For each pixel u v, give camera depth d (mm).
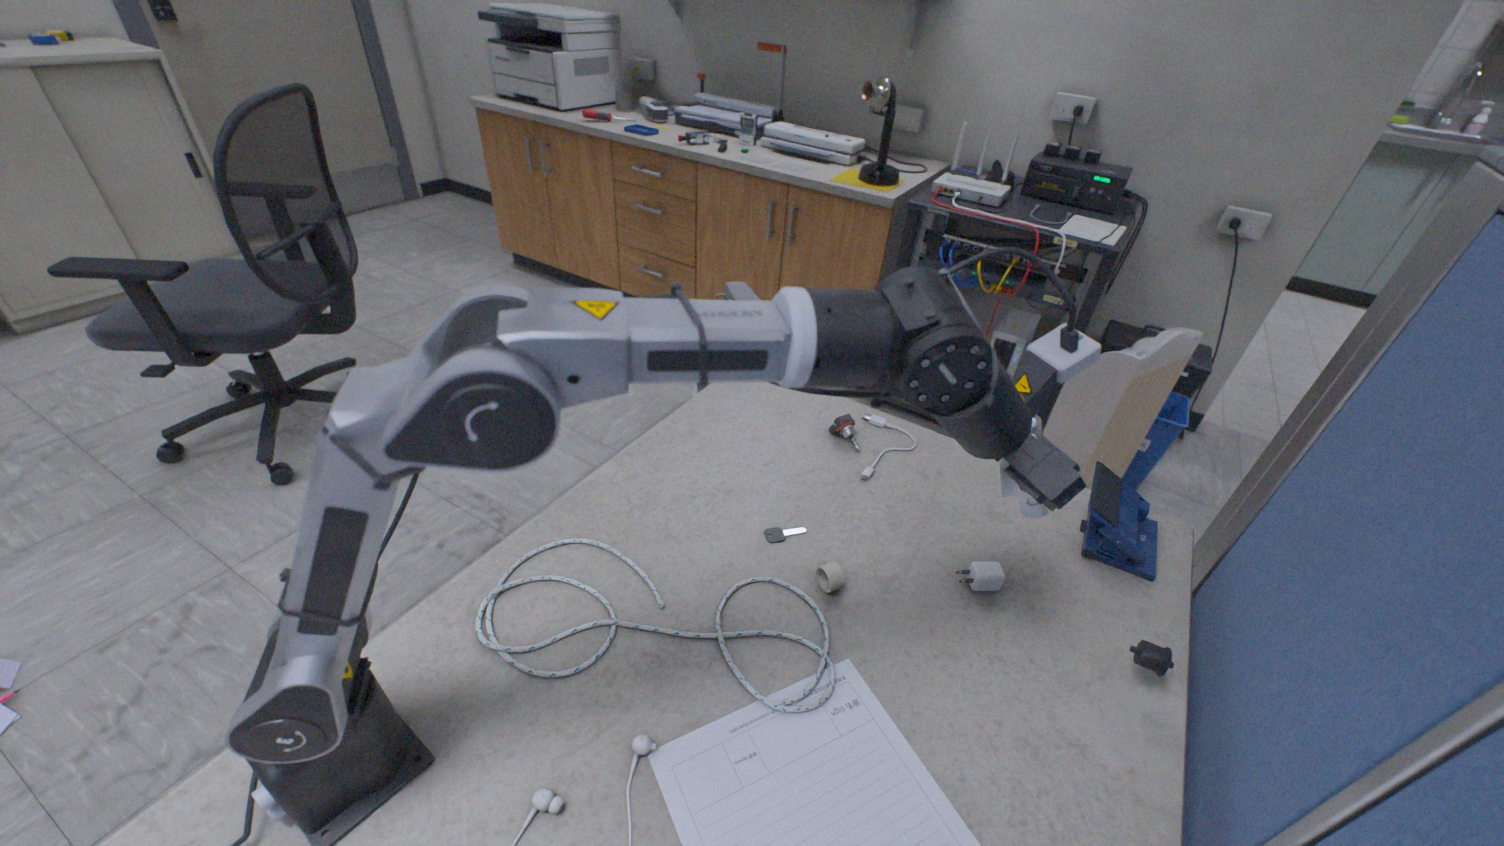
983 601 687
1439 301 526
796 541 737
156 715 1239
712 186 2220
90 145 2240
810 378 352
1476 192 539
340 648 389
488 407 289
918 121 2257
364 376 324
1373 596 450
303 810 442
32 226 2180
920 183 2069
